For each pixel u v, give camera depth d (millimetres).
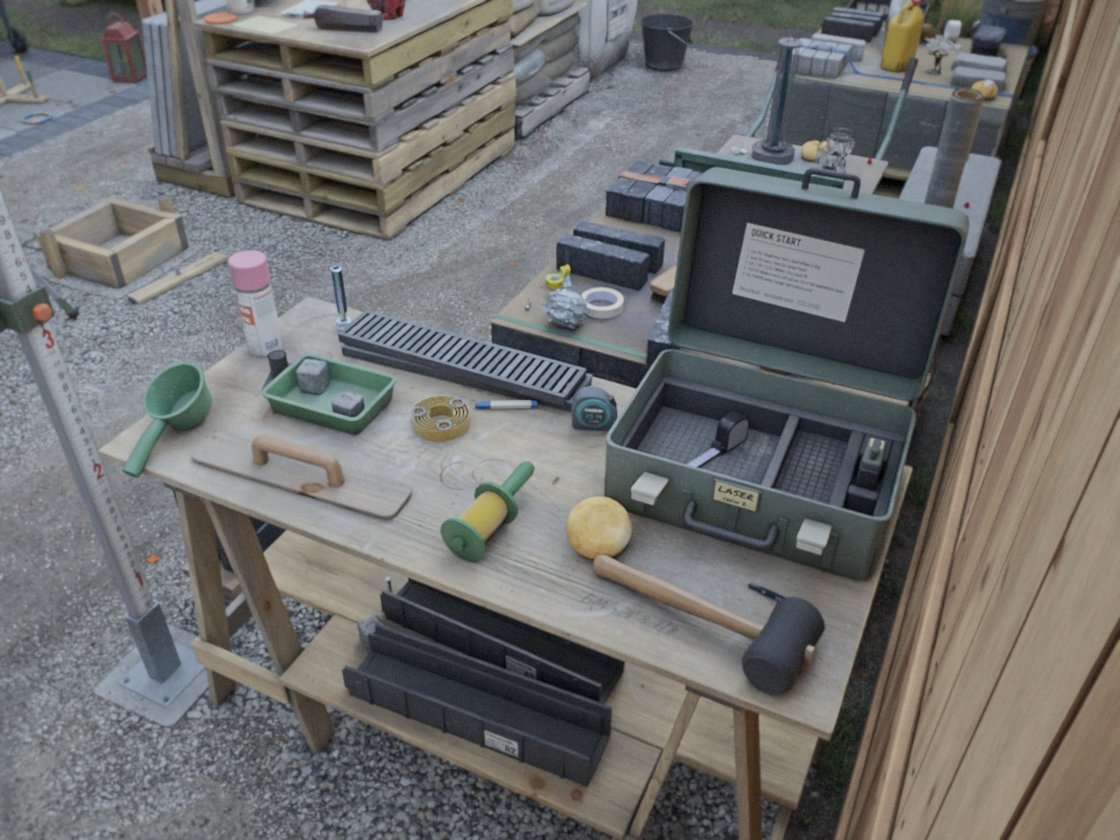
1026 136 4458
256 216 4140
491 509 1481
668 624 1383
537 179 4453
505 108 4519
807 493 1539
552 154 4689
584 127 4973
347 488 1591
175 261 3811
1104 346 518
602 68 5634
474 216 4146
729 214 1664
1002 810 417
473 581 1446
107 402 3074
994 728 503
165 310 3529
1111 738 292
